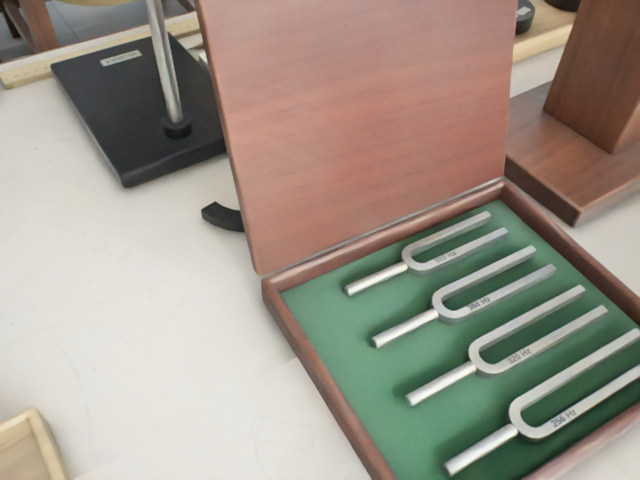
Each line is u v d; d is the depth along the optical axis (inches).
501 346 14.94
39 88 22.92
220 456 13.26
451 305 15.79
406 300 15.87
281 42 12.76
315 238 15.87
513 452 13.08
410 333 15.16
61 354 14.95
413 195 16.93
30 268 16.83
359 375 14.31
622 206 19.02
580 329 15.19
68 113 21.86
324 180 15.10
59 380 14.46
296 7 12.56
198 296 16.27
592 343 15.05
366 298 15.89
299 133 14.07
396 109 15.16
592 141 19.81
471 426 13.48
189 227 18.04
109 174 19.61
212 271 16.88
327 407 14.11
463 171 17.48
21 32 76.26
